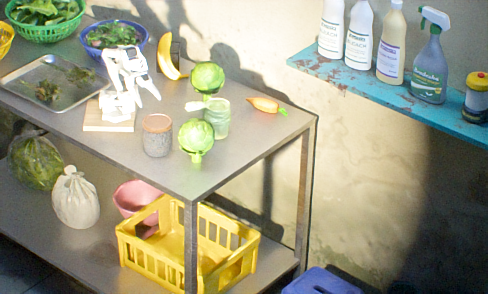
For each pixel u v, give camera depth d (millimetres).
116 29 4061
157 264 3907
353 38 3457
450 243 3693
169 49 3951
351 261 4013
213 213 4044
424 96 3352
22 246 4428
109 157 3580
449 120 3283
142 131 3705
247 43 3901
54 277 4285
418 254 3801
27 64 3992
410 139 3624
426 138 3582
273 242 4175
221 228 4233
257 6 3804
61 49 4126
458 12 3316
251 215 4243
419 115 3301
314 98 3811
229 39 3947
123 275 3997
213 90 3808
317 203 4002
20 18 4141
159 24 4138
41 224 4214
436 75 3299
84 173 4487
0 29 4112
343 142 3810
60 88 3781
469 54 3352
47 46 4141
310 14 3674
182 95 3892
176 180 3492
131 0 4180
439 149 3567
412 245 3802
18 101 3831
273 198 4133
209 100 3678
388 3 3462
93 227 4211
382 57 3410
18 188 4391
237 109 3831
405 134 3629
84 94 3878
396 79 3419
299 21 3715
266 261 4086
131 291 3930
